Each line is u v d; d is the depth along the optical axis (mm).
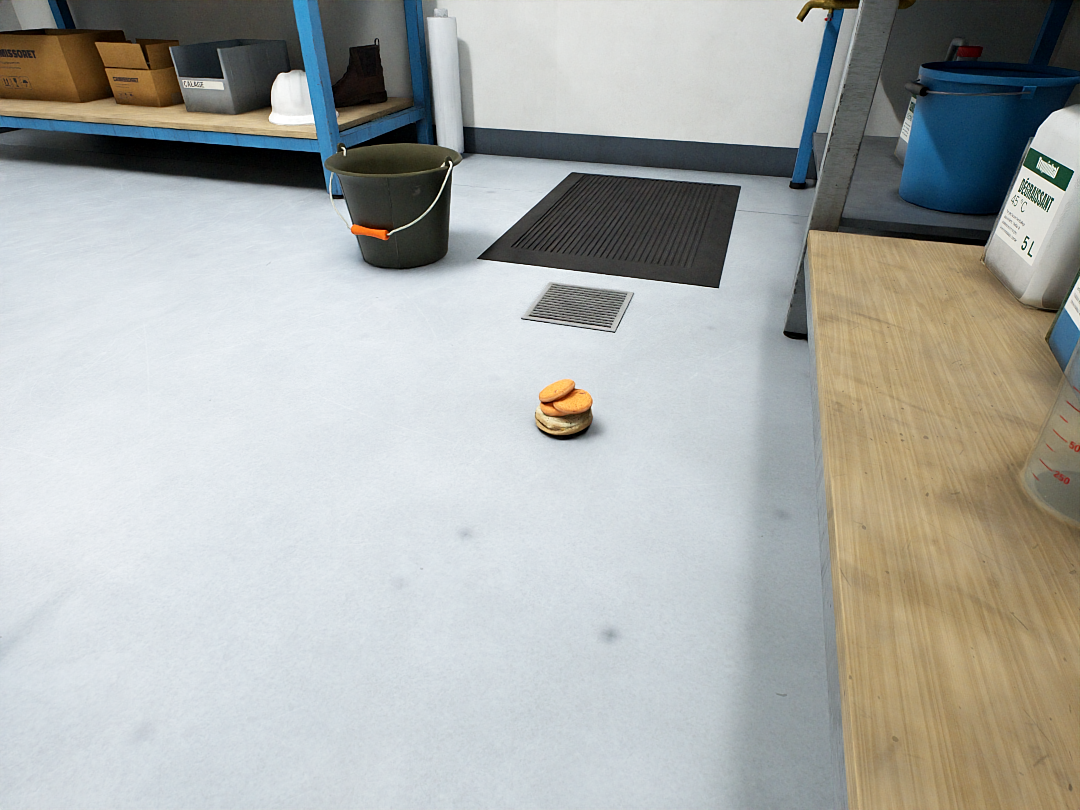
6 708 626
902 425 642
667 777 572
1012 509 541
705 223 1803
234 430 1009
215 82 2147
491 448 970
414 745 596
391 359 1195
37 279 1512
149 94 2302
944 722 387
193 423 1025
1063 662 421
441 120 2395
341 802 555
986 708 394
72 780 570
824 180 1091
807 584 752
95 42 2259
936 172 1321
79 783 568
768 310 1368
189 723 613
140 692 640
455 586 751
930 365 741
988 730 383
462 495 882
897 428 638
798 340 1255
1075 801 350
